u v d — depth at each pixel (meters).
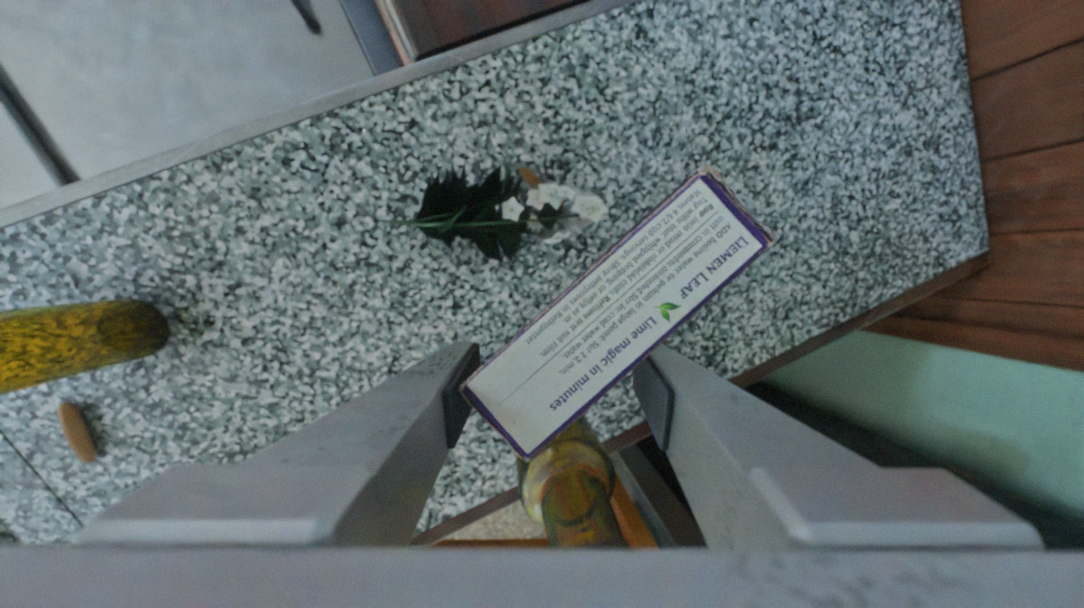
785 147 0.350
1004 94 0.360
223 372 0.291
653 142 0.326
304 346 0.299
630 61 0.311
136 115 0.440
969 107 0.382
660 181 0.333
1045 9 0.317
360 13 0.447
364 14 0.448
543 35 0.295
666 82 0.319
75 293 0.264
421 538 0.345
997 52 0.353
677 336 0.362
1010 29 0.340
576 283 0.084
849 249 0.383
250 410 0.299
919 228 0.395
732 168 0.344
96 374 0.275
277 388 0.300
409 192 0.295
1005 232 0.403
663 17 0.310
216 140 0.265
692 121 0.329
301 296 0.293
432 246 0.305
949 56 0.368
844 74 0.349
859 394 0.693
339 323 0.301
